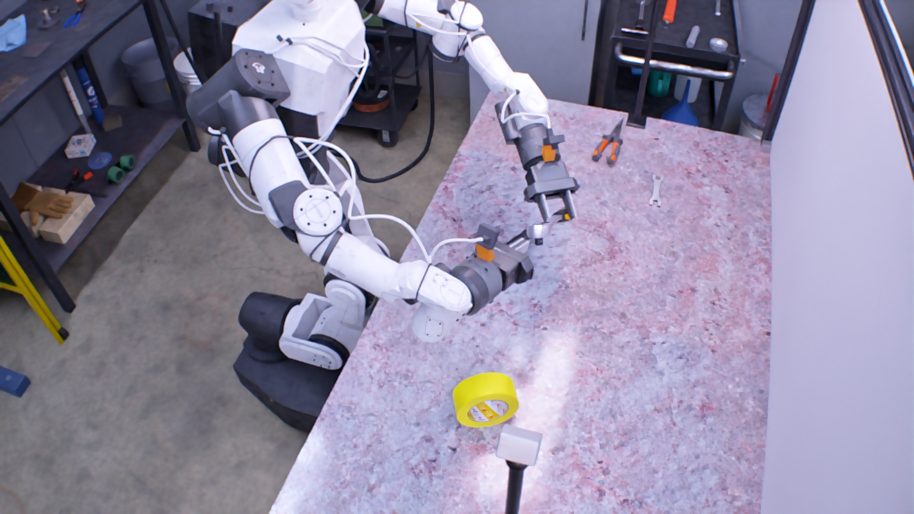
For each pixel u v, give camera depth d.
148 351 2.368
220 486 2.008
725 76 2.069
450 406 1.366
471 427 1.332
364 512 1.212
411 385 1.403
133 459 2.066
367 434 1.325
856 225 1.023
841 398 0.923
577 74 2.608
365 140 3.195
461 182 1.841
